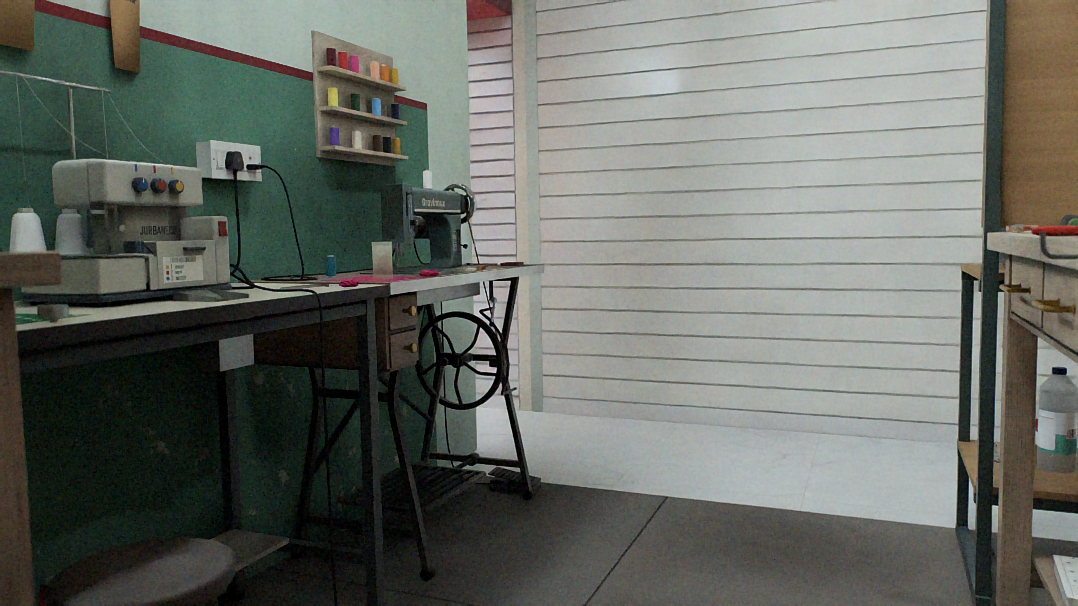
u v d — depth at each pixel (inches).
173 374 72.04
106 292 51.51
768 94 132.86
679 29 137.57
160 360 70.71
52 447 61.50
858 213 129.04
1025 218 69.39
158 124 70.17
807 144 131.16
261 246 82.16
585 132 145.45
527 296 152.40
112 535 66.47
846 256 130.24
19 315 47.08
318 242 90.57
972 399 125.31
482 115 153.00
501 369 99.59
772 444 127.60
